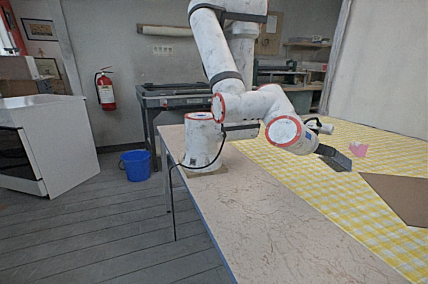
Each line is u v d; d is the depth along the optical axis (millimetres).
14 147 1581
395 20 1255
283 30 2932
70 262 1247
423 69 1170
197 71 2734
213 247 1357
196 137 747
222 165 838
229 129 759
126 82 2489
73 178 1963
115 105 2426
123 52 2358
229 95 482
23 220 1571
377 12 1327
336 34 1537
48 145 1707
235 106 477
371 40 1374
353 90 1524
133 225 1528
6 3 5133
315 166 872
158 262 1249
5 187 1850
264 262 451
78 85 2314
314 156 966
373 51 1372
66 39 2126
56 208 1697
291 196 676
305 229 542
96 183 2048
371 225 557
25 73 4088
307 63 3286
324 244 498
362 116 1500
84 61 2263
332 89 1679
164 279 1152
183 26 2469
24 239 1407
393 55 1284
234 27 668
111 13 2186
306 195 680
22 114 1508
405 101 1264
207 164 792
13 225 1525
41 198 1820
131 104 2606
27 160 1597
